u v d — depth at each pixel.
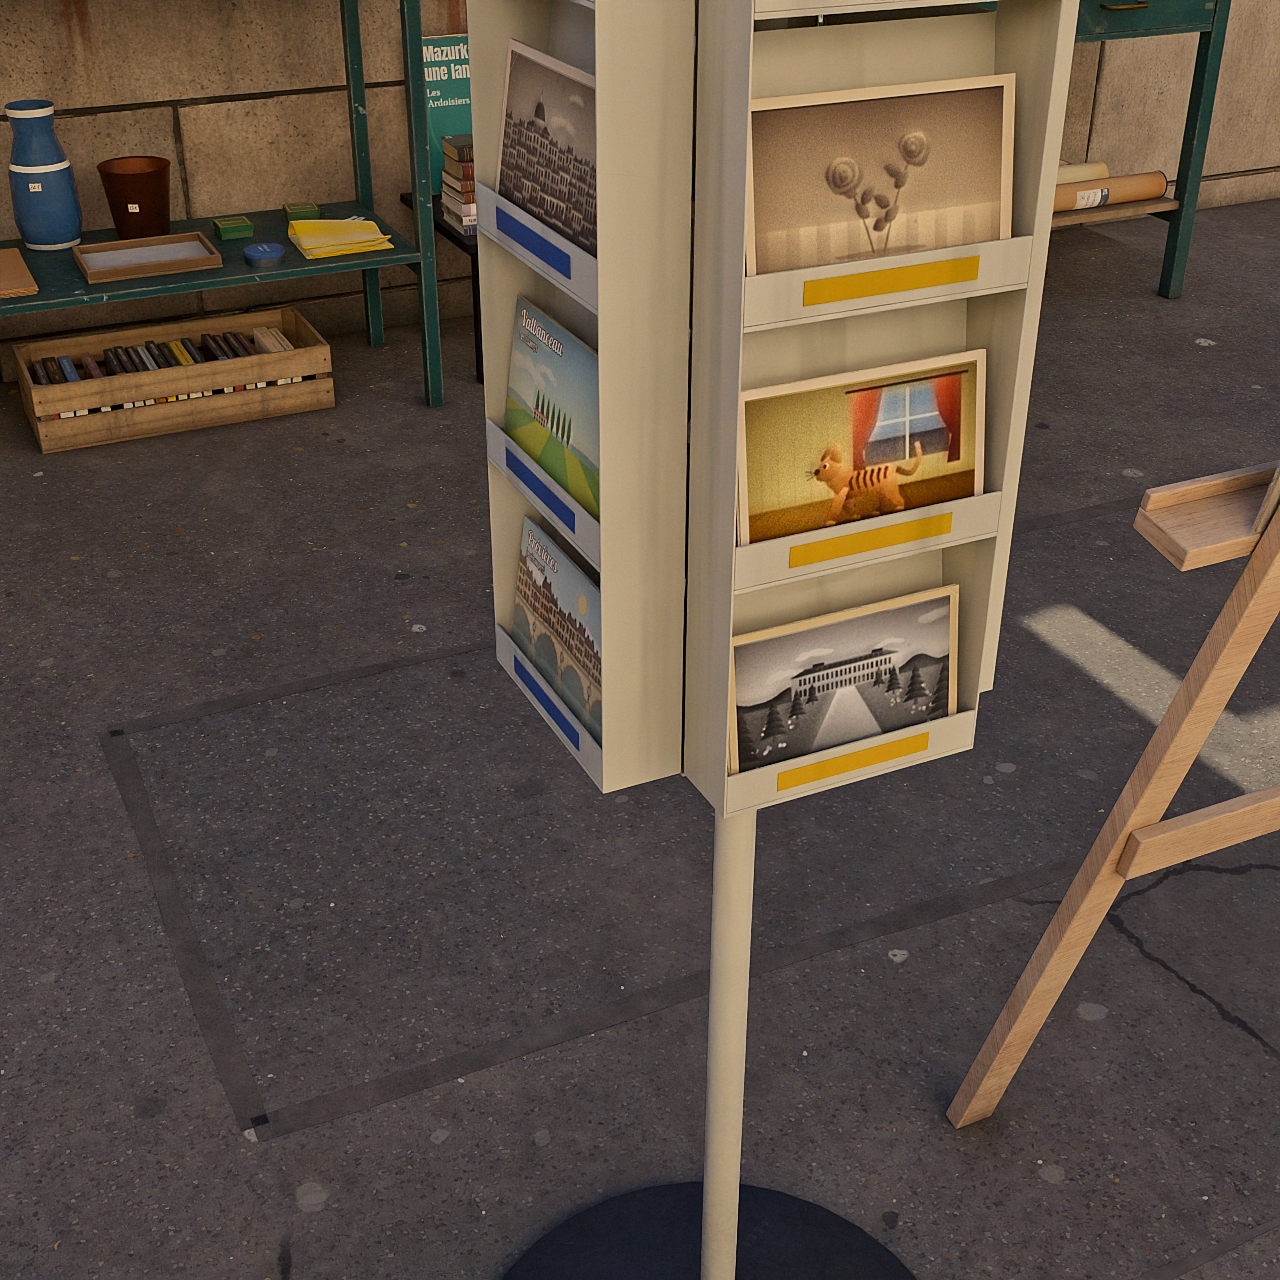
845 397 0.850
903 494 0.885
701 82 0.765
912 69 0.813
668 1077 1.714
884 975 1.852
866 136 0.784
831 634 0.920
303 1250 1.522
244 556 2.738
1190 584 2.668
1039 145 0.813
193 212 3.444
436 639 2.502
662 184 0.786
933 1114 1.671
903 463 0.878
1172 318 3.803
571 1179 1.596
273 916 1.936
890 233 0.807
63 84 3.223
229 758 2.221
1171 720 1.351
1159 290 3.941
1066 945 1.500
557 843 2.061
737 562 0.844
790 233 0.783
